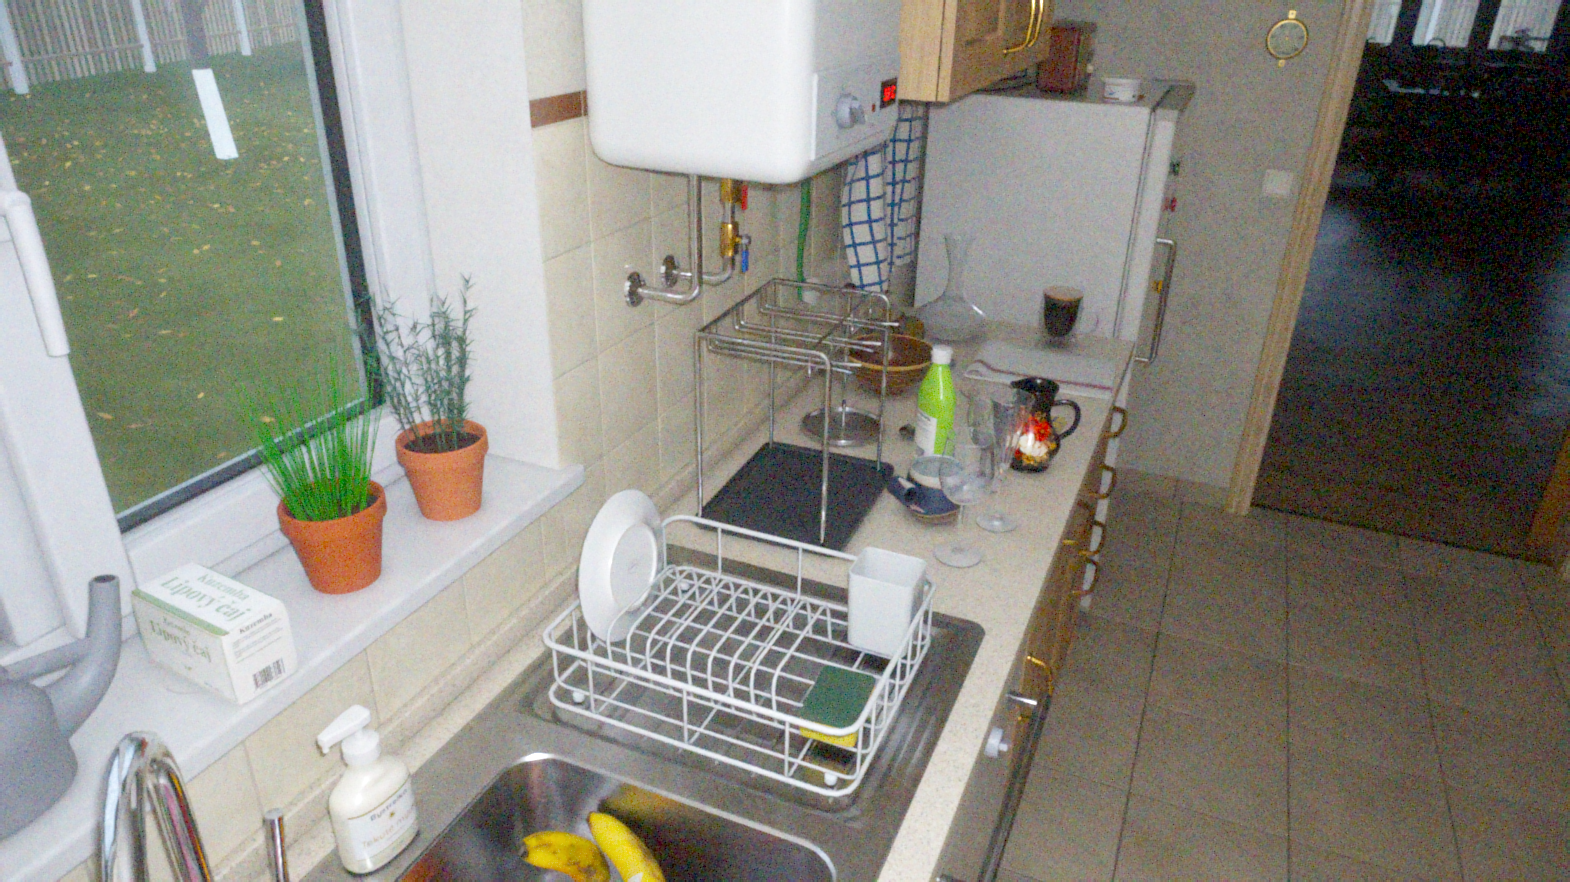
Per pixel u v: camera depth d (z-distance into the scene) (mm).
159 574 1007
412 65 1202
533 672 1263
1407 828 2269
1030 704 1554
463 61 1173
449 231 1277
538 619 1353
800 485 1713
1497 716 2614
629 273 1426
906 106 2193
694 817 1084
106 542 950
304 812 1025
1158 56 3088
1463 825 2281
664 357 1567
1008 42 1850
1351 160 9731
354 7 1091
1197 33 3025
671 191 1489
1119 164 2379
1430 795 2361
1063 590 2165
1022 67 2001
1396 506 3603
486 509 1263
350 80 1122
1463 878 2153
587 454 1417
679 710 1218
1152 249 2427
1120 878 2127
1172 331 3388
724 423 1818
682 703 1229
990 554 1541
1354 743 2510
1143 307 2491
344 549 1065
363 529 1064
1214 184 3165
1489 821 2294
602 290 1372
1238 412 3406
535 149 1184
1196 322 3347
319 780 1050
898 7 1335
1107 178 2401
